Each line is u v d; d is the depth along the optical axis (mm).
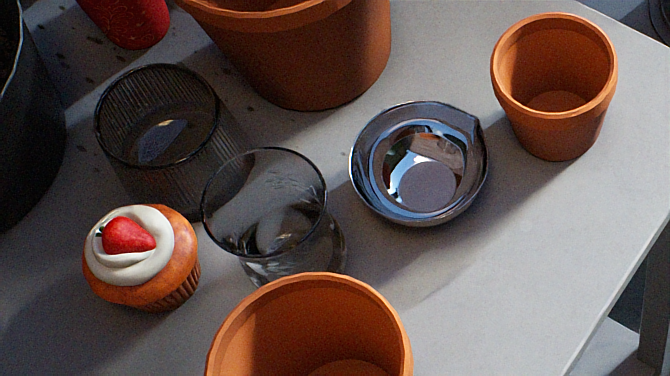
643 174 817
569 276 782
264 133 827
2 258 780
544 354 757
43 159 779
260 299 656
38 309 765
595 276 782
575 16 773
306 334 707
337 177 812
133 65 850
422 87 846
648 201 808
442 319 767
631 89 849
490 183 812
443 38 866
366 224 796
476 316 768
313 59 757
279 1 870
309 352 724
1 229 781
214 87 843
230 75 848
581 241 794
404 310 769
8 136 722
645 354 1358
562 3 882
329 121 832
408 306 770
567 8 880
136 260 709
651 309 1219
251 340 671
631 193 811
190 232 740
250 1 847
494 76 751
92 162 814
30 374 745
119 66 850
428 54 859
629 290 1646
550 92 839
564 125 749
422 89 845
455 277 780
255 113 834
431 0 881
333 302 682
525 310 770
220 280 776
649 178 816
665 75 854
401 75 850
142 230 715
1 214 766
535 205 805
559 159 813
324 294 673
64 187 805
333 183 810
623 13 1491
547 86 834
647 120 837
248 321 662
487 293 775
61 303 767
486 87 847
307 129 829
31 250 783
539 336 762
